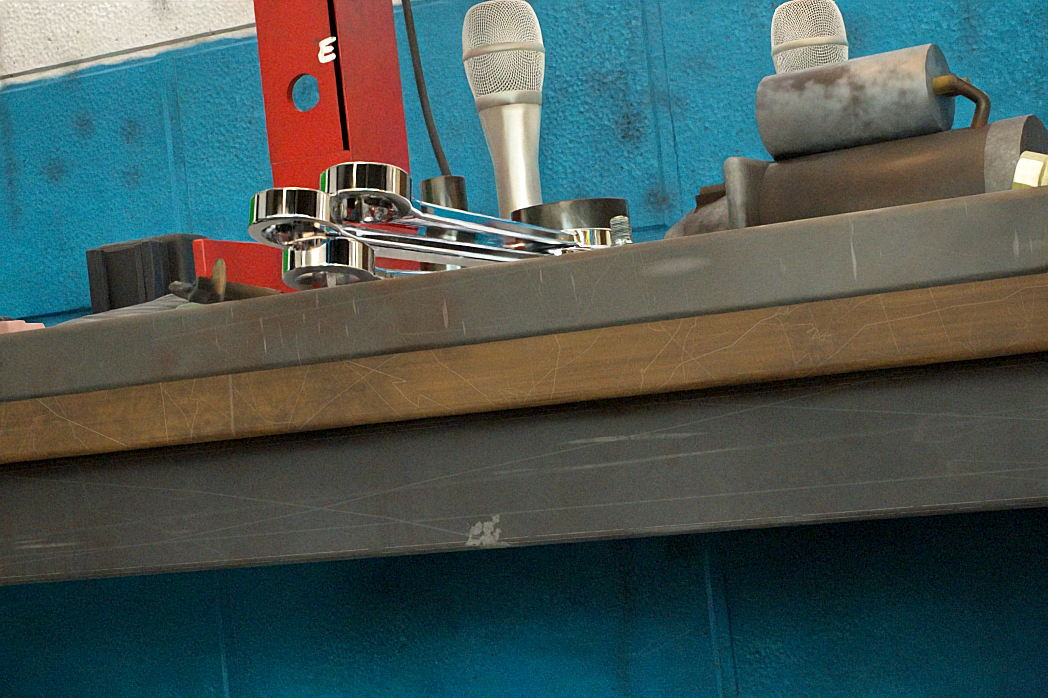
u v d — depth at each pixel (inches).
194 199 64.23
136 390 21.59
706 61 56.85
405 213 21.59
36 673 67.16
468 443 21.21
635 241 57.97
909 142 39.74
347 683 62.09
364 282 20.45
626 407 20.45
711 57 56.78
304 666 62.74
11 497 23.78
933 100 39.59
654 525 20.34
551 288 19.47
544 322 19.50
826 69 40.84
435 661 60.79
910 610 54.59
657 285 19.00
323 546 21.98
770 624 56.27
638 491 20.40
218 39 63.90
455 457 21.28
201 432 21.25
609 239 28.02
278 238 21.49
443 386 20.02
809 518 19.66
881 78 39.85
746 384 19.98
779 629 56.16
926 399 19.14
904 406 19.23
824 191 39.96
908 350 18.03
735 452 19.96
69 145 66.25
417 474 21.48
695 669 57.25
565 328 19.42
